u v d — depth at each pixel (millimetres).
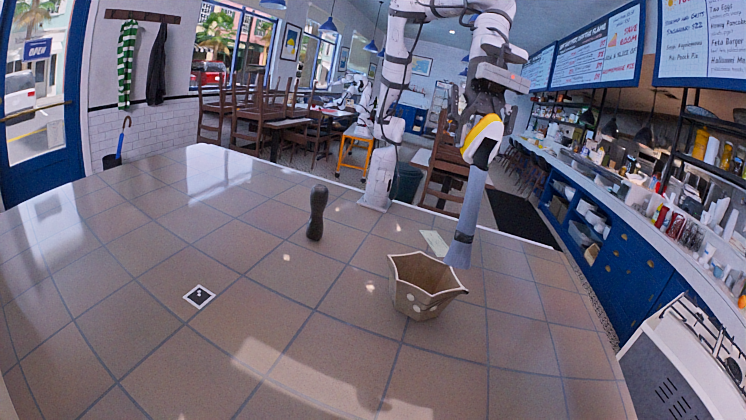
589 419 299
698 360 236
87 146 1451
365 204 1037
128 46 1508
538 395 376
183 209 733
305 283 594
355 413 333
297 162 3925
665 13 1030
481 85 445
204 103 2775
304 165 3863
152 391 249
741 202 1397
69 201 541
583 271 2436
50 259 330
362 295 598
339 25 5282
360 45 6770
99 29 1182
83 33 1046
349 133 3514
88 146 1462
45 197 489
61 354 188
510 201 4269
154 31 1752
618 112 4528
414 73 8548
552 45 3996
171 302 423
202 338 381
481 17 432
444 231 977
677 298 520
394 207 1088
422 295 509
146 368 278
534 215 3873
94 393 180
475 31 447
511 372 434
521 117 8043
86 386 180
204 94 2726
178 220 675
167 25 1862
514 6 437
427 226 988
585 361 449
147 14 1573
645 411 331
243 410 289
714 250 829
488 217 3428
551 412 334
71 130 1283
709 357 209
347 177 3752
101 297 345
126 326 326
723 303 519
